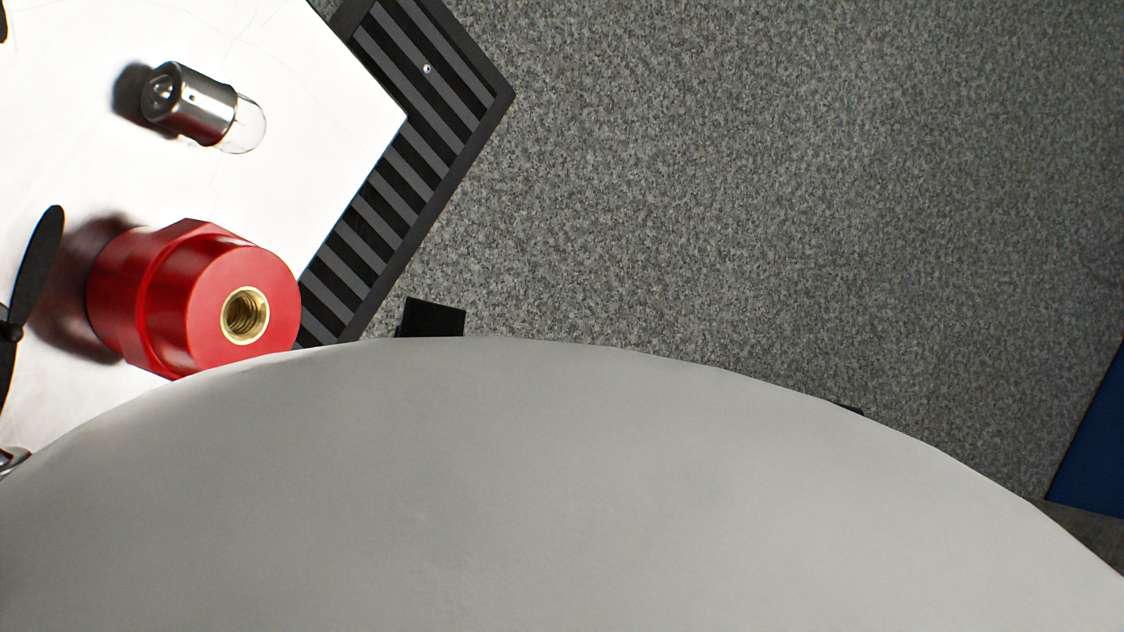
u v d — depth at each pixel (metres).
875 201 2.161
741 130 1.985
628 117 1.865
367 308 1.666
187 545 0.082
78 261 0.463
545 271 1.816
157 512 0.085
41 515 0.089
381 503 0.082
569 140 1.814
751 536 0.083
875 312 2.190
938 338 2.284
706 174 1.956
